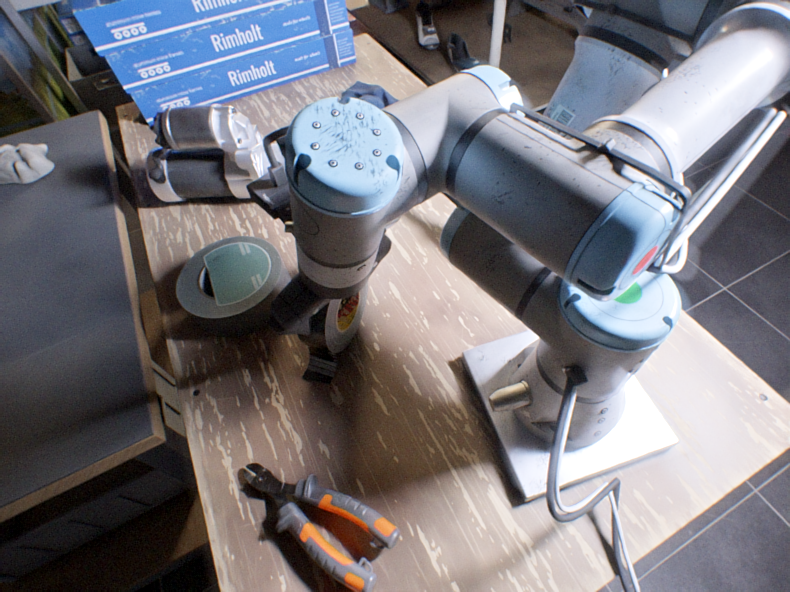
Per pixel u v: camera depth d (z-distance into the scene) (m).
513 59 2.237
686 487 0.453
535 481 0.447
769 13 0.240
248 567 0.433
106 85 2.211
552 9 2.272
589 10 0.345
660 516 0.439
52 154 0.871
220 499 0.473
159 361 1.195
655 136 0.215
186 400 0.545
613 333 0.316
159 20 0.811
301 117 0.215
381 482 0.473
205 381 0.559
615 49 0.316
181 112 0.643
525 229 0.227
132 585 0.892
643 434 0.469
